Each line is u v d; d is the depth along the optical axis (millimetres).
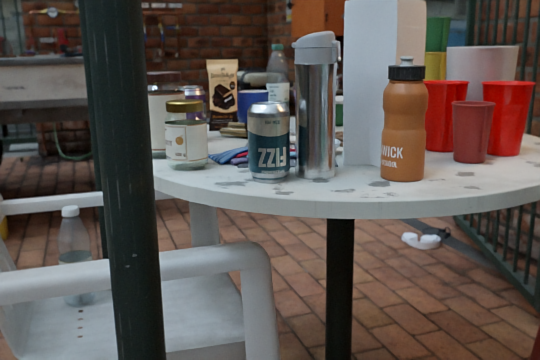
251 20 5262
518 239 1969
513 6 2339
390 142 820
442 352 1670
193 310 1089
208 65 1313
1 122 2754
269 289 902
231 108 1329
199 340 973
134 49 570
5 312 947
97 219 3019
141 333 639
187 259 851
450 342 1725
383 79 876
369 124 917
